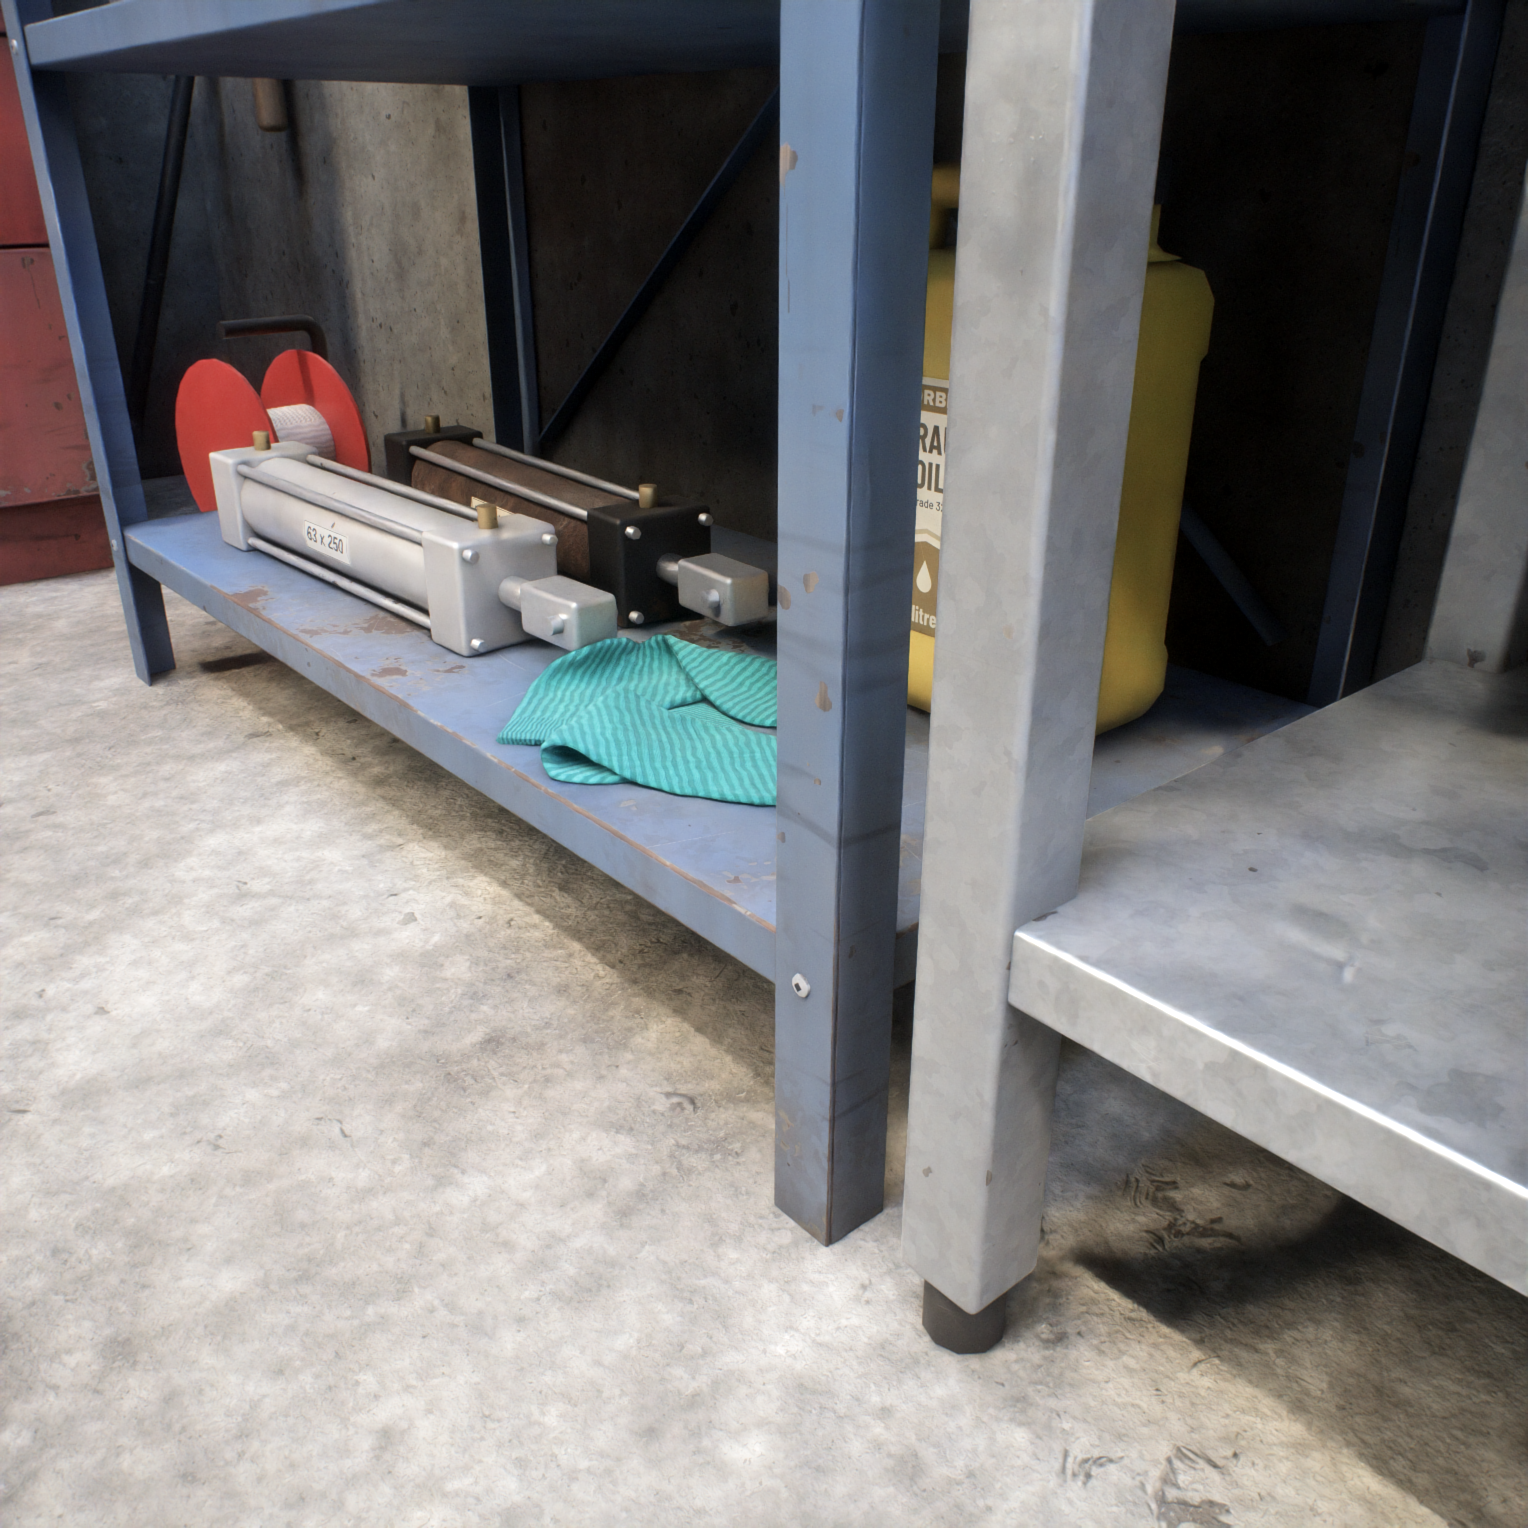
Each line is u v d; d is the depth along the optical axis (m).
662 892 0.612
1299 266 0.734
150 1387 0.513
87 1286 0.559
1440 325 0.683
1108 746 0.724
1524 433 0.618
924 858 0.456
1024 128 0.350
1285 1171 0.623
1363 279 0.710
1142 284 0.376
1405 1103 0.357
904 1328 0.539
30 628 1.343
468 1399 0.508
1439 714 0.608
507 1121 0.655
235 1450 0.488
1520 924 0.441
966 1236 0.493
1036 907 0.442
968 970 0.453
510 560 0.850
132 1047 0.709
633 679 0.804
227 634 1.326
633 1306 0.549
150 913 0.835
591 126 1.178
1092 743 0.434
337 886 0.867
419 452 1.110
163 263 1.753
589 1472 0.480
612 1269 0.568
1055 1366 0.522
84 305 1.095
